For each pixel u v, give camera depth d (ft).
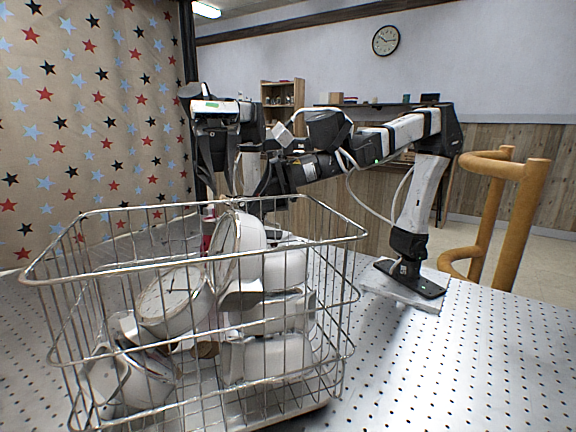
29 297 2.474
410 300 2.392
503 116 10.391
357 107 13.181
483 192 11.371
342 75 13.181
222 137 1.964
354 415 1.516
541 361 1.861
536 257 9.049
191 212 4.597
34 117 2.816
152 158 3.880
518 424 1.477
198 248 3.425
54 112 2.921
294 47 14.091
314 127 1.748
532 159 4.000
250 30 15.093
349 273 2.892
